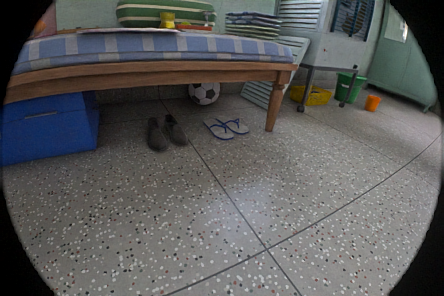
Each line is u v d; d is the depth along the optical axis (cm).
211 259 43.6
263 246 47.4
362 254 45.8
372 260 44.1
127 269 39.4
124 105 122.8
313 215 57.0
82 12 93.1
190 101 138.7
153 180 65.0
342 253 46.2
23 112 57.7
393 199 64.5
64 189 57.0
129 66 56.6
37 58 44.3
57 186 57.6
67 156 71.7
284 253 46.0
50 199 52.7
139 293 35.5
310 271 42.1
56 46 46.4
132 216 51.8
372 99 154.5
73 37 48.5
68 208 51.1
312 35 113.3
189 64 64.7
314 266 43.2
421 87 186.0
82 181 61.1
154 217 52.3
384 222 55.2
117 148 79.7
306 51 120.0
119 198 56.8
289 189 66.5
